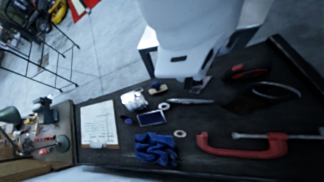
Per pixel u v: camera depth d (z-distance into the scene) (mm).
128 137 473
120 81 1643
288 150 251
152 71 847
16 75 4903
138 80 1479
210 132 330
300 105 253
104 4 2226
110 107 550
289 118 258
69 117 821
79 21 2664
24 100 3753
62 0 3113
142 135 430
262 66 258
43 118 834
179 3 106
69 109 839
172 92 409
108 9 2124
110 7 2101
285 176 247
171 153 343
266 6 377
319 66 741
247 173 278
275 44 285
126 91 522
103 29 2095
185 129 366
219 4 110
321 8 780
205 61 162
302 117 249
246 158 283
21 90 4129
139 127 454
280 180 244
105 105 571
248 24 394
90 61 2134
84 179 476
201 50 155
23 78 4264
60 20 3183
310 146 237
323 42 750
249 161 279
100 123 567
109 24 2025
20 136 1245
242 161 286
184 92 388
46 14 3260
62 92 2492
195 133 350
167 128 396
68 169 667
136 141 429
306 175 234
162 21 128
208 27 133
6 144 1471
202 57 156
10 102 4639
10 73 5602
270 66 256
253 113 291
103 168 637
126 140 476
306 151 239
